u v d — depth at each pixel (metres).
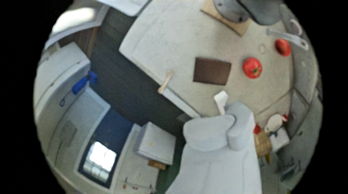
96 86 1.618
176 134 2.427
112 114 1.991
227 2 0.085
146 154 1.589
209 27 0.171
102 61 1.180
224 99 0.277
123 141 1.872
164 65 0.263
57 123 0.552
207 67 0.235
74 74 0.836
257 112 0.366
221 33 0.175
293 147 0.269
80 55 0.920
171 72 0.261
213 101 0.331
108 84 1.536
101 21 0.645
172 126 2.171
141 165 1.834
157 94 1.562
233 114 0.069
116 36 0.899
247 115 0.052
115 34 0.874
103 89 1.653
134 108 1.916
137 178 1.530
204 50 0.217
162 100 1.641
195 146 0.063
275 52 0.146
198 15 0.153
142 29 0.206
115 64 1.226
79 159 0.744
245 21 0.119
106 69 1.297
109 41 0.940
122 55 1.119
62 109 0.733
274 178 0.583
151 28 0.188
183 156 0.066
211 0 0.109
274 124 0.323
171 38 0.206
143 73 1.314
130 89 1.560
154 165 1.649
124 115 2.195
